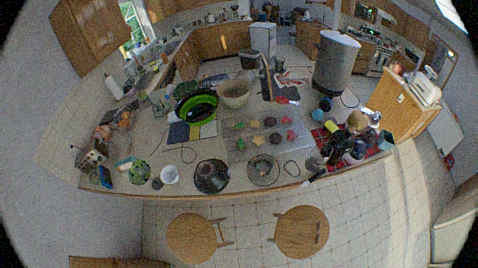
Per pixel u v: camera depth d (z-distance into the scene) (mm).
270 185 542
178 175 578
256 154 629
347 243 886
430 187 710
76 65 571
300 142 634
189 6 2138
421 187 817
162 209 1355
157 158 677
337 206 1146
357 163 483
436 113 643
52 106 414
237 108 807
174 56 1519
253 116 758
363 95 2005
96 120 910
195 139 714
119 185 600
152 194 564
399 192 964
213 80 887
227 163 621
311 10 2426
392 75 944
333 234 989
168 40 2158
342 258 805
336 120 678
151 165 656
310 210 686
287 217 688
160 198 552
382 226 835
